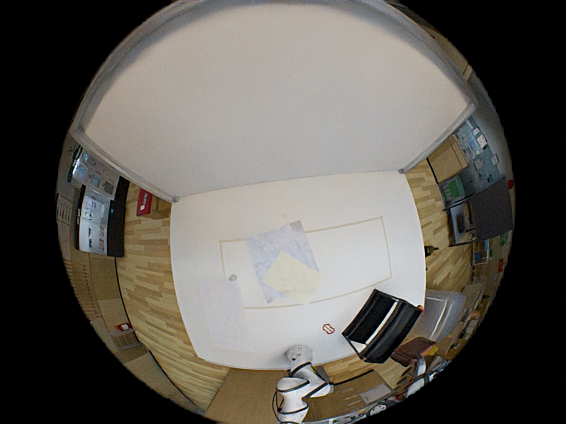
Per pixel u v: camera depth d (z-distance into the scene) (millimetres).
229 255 733
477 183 1074
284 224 790
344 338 555
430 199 1736
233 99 315
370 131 500
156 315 1105
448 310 372
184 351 928
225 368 912
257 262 724
